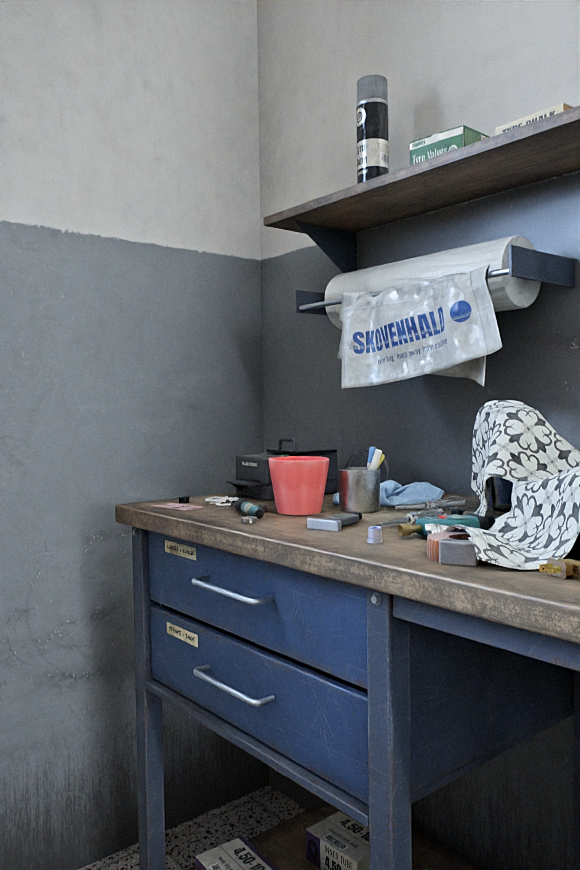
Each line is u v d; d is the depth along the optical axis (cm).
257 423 199.3
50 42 160.3
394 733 89.0
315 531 106.8
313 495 121.7
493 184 133.5
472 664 105.7
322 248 162.5
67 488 164.7
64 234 163.1
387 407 163.9
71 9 163.2
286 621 106.0
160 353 179.4
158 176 178.2
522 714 114.4
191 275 184.8
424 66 152.3
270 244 195.4
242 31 193.6
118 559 173.1
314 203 148.1
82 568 167.3
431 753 100.0
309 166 181.9
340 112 172.5
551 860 135.2
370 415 168.1
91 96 166.7
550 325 131.7
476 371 125.9
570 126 105.9
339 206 146.8
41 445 160.6
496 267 121.9
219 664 120.6
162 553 134.6
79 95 164.8
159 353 179.3
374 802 91.0
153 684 137.2
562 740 132.6
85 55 165.6
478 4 141.3
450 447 150.3
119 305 172.1
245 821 186.5
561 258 124.5
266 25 193.5
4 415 155.4
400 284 138.7
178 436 183.2
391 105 159.8
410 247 157.0
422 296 129.9
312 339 183.2
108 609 171.7
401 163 158.1
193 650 127.0
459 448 148.6
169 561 132.6
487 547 81.8
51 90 160.6
